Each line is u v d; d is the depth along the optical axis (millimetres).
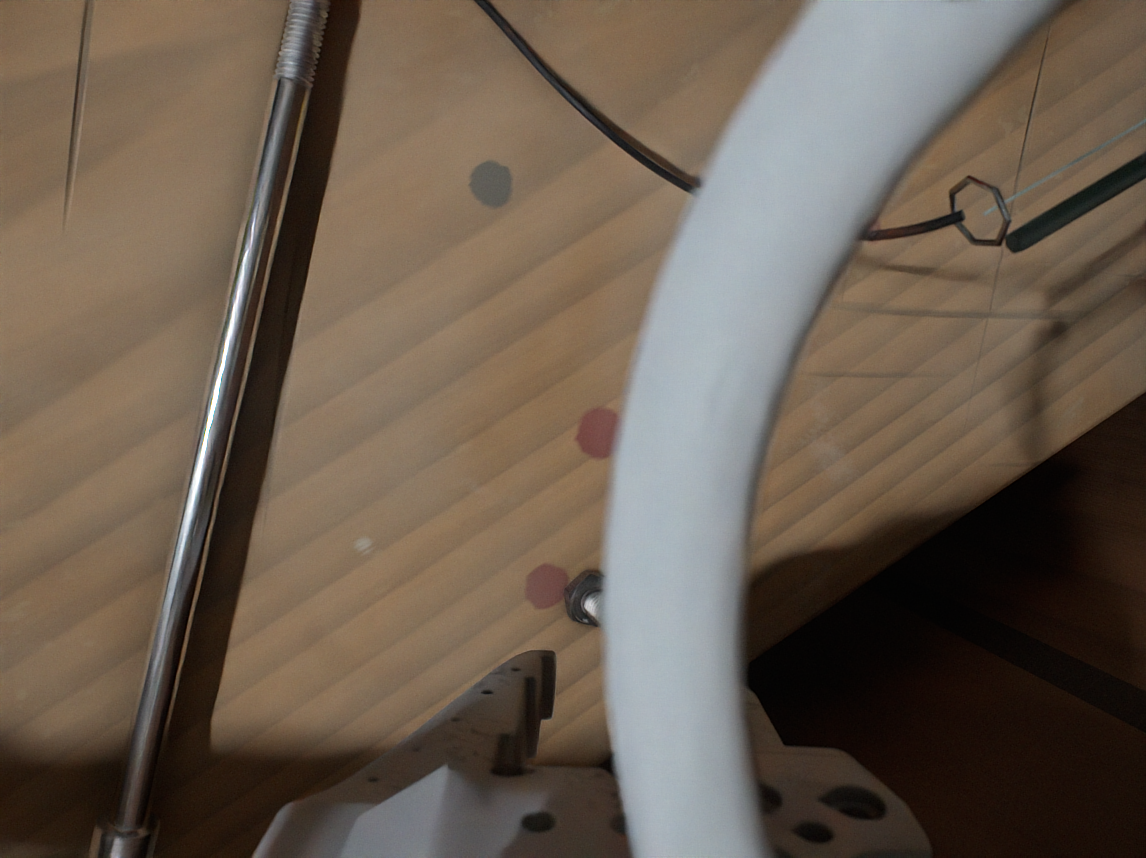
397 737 191
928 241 220
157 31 157
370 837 91
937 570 257
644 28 187
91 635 167
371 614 185
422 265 178
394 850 85
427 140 175
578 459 196
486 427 188
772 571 218
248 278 160
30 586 162
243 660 178
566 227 188
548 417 192
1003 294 231
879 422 223
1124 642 206
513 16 177
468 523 190
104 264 159
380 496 182
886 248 216
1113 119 235
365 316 176
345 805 99
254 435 172
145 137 158
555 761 205
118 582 168
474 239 181
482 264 183
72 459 162
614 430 198
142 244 161
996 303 230
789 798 88
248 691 179
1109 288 243
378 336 177
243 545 174
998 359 233
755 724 132
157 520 168
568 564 199
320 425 176
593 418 196
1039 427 242
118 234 159
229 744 179
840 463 221
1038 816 176
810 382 214
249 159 165
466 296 182
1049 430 243
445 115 176
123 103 156
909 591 254
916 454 228
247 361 163
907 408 225
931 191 218
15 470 159
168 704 166
